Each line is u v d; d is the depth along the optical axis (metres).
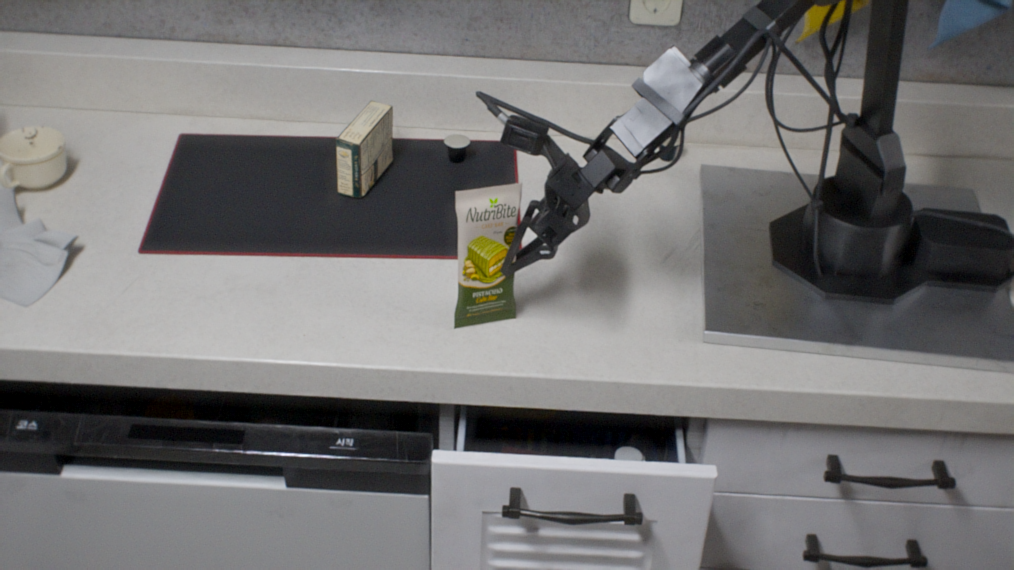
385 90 1.833
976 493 1.565
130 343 1.457
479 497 1.438
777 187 1.753
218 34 1.854
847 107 1.827
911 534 1.612
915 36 1.824
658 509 1.441
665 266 1.624
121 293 1.529
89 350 1.445
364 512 1.503
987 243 1.571
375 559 1.575
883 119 1.488
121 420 1.453
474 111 1.849
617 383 1.448
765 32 1.338
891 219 1.553
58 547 1.582
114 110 1.866
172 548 1.574
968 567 1.647
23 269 1.535
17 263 1.532
